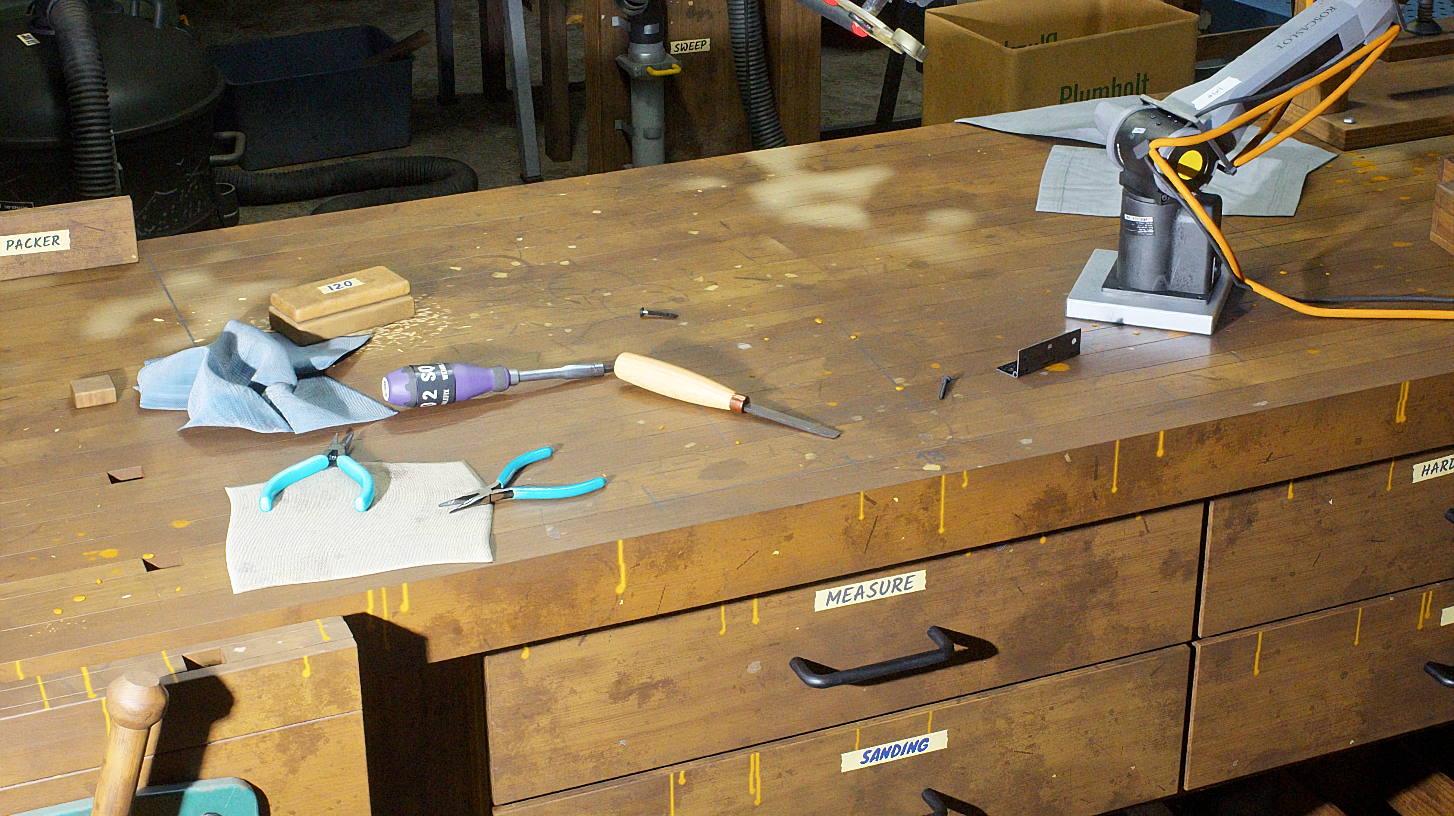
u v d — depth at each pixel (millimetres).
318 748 1638
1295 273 2205
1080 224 2322
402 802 1840
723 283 2192
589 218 2346
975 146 2532
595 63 4707
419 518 1779
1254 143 2111
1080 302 2104
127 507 1800
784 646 1917
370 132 5170
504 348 2063
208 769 1611
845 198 2392
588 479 1837
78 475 1849
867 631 1943
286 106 5058
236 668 1591
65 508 1800
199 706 1589
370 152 5196
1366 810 2650
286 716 1618
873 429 1913
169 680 1577
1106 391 1975
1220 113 2058
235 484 1834
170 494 1819
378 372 2020
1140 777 2130
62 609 1663
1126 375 2003
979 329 2093
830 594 1913
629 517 1781
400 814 1844
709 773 1939
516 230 2318
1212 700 2126
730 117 4825
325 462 1847
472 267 2232
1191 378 1997
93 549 1741
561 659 1838
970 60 4198
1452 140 2541
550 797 1893
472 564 1717
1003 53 4098
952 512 1858
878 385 1989
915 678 1983
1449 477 2131
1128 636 2057
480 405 1959
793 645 1920
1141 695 2090
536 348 2062
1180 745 2133
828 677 1897
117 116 3736
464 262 2244
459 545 1739
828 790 1995
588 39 4722
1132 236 2102
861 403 1957
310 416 1903
